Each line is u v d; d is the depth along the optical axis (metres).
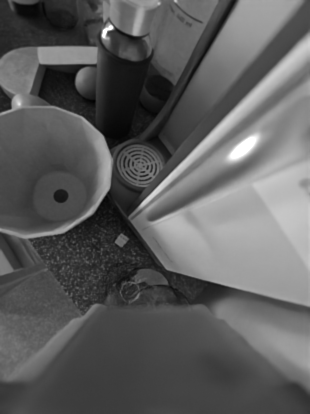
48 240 0.265
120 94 0.237
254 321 0.253
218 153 0.080
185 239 0.158
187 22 0.221
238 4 0.143
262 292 0.112
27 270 0.638
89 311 0.123
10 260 0.707
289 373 0.169
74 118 0.202
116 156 0.300
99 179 0.235
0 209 0.182
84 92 0.314
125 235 0.307
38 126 0.207
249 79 0.058
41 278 0.967
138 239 0.312
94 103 0.353
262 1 0.130
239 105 0.066
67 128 0.218
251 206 0.080
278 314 0.237
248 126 0.062
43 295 0.948
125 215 0.292
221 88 0.199
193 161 0.096
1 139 0.188
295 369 0.168
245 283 0.120
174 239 0.178
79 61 0.301
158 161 0.333
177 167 0.113
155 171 0.330
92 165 0.248
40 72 0.314
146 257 0.308
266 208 0.074
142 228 0.251
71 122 0.208
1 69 0.279
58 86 0.337
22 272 0.590
